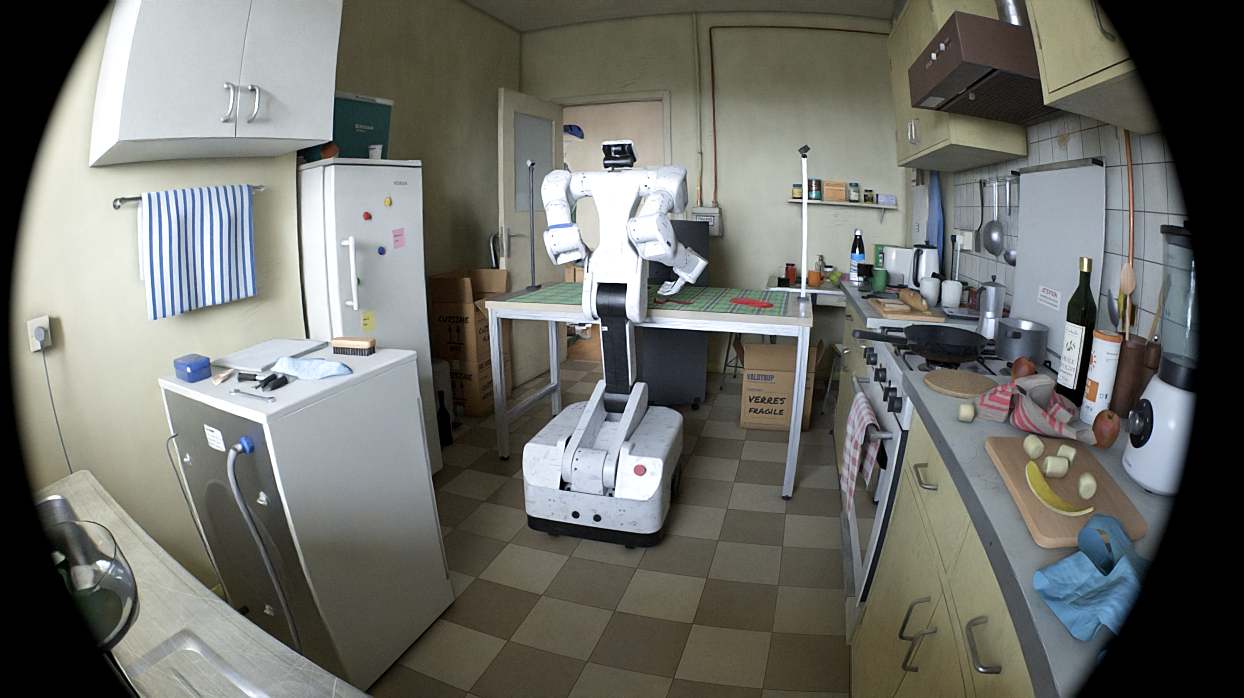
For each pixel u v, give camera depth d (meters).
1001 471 0.561
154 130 0.867
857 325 2.092
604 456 1.888
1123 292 0.737
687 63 3.700
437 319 3.214
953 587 0.602
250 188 1.446
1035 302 1.225
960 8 1.268
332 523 1.090
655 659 1.352
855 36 3.235
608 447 2.110
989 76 0.909
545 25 3.894
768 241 3.810
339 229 1.773
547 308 2.411
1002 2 0.956
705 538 1.982
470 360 3.200
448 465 2.615
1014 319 1.139
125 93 0.746
